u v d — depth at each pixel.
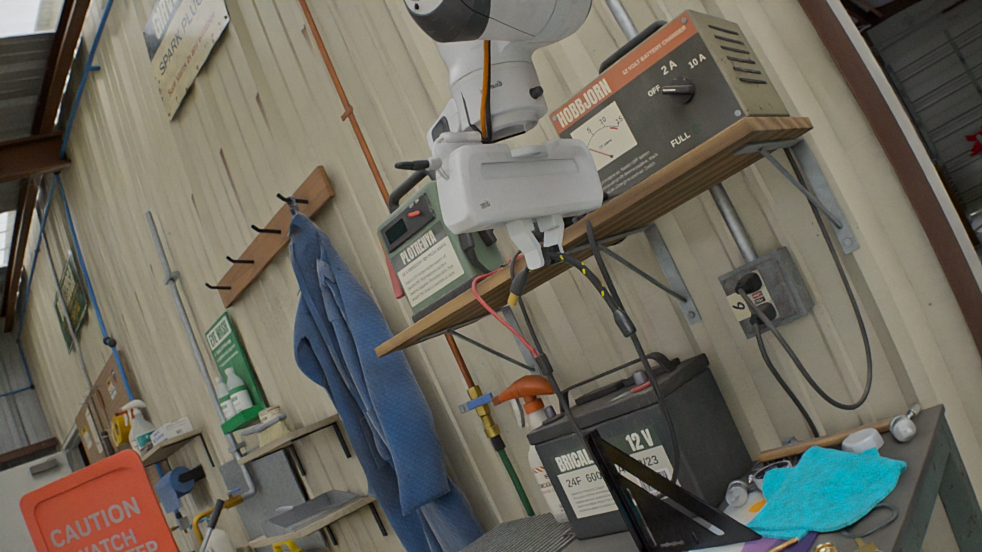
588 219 0.876
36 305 4.607
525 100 0.627
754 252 0.994
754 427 1.084
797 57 0.938
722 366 1.100
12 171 3.002
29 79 3.556
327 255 1.661
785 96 0.941
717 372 1.108
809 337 1.015
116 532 0.993
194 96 2.177
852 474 0.714
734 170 0.949
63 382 4.526
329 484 2.070
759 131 0.727
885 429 0.834
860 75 0.975
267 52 1.829
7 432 5.097
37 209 4.041
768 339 1.058
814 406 1.029
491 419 1.456
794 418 1.055
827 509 0.681
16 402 5.244
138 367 3.132
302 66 1.730
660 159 0.861
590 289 1.275
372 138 1.597
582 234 0.887
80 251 3.311
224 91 2.021
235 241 2.158
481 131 0.647
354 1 1.546
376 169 1.534
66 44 2.678
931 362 0.882
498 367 1.471
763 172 1.013
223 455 2.561
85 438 4.127
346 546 2.095
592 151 0.925
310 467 2.131
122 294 3.084
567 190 0.678
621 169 0.902
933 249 0.845
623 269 1.217
